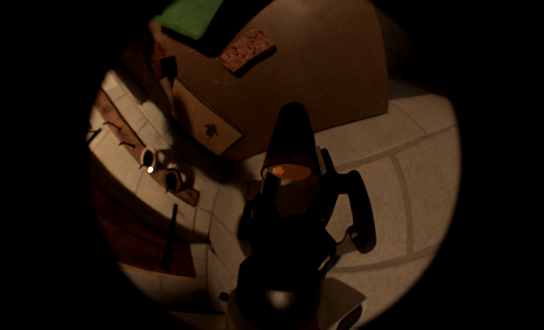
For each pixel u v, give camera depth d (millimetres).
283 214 160
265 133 242
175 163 246
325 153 78
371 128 104
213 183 424
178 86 67
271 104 168
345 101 110
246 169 352
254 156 367
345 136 156
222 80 113
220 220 276
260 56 71
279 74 106
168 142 208
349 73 53
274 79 117
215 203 388
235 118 209
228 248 160
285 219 63
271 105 170
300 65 81
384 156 66
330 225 93
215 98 153
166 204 136
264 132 239
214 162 459
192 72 60
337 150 158
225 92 143
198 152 380
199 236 215
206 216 317
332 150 166
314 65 73
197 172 357
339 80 78
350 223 71
